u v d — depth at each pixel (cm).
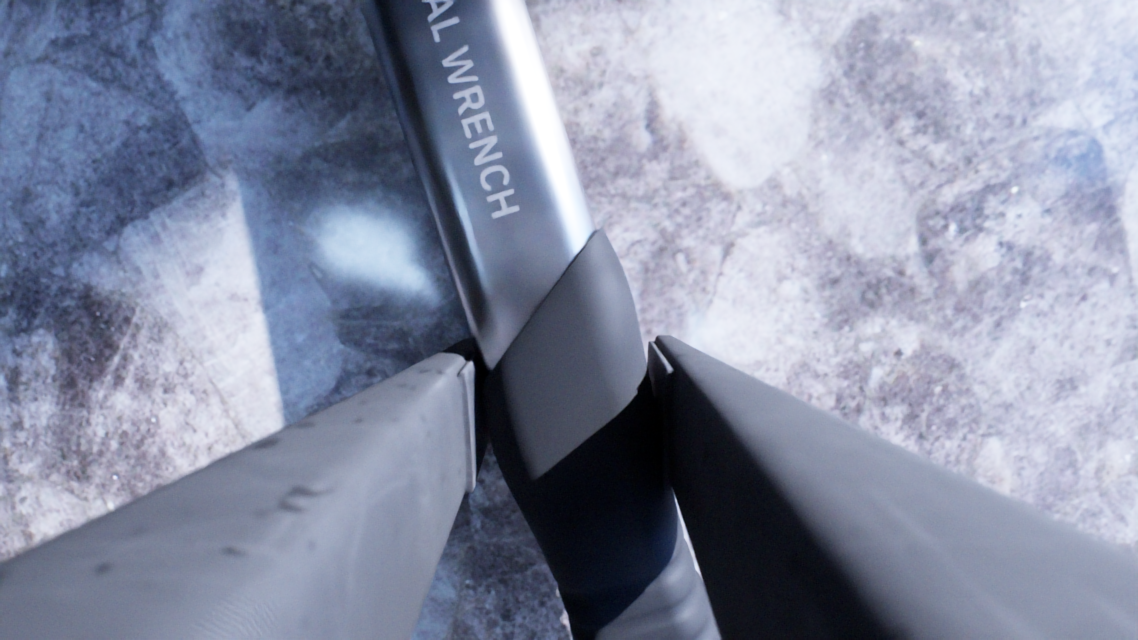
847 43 9.7
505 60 8.1
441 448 6.9
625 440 8.0
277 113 10.1
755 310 10.4
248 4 9.8
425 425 6.3
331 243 10.4
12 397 11.0
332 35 9.9
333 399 10.8
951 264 10.2
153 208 10.4
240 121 10.1
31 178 10.3
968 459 10.8
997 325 10.4
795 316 10.4
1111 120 9.8
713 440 5.7
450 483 7.3
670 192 10.1
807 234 10.2
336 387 10.8
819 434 5.1
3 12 9.9
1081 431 10.6
